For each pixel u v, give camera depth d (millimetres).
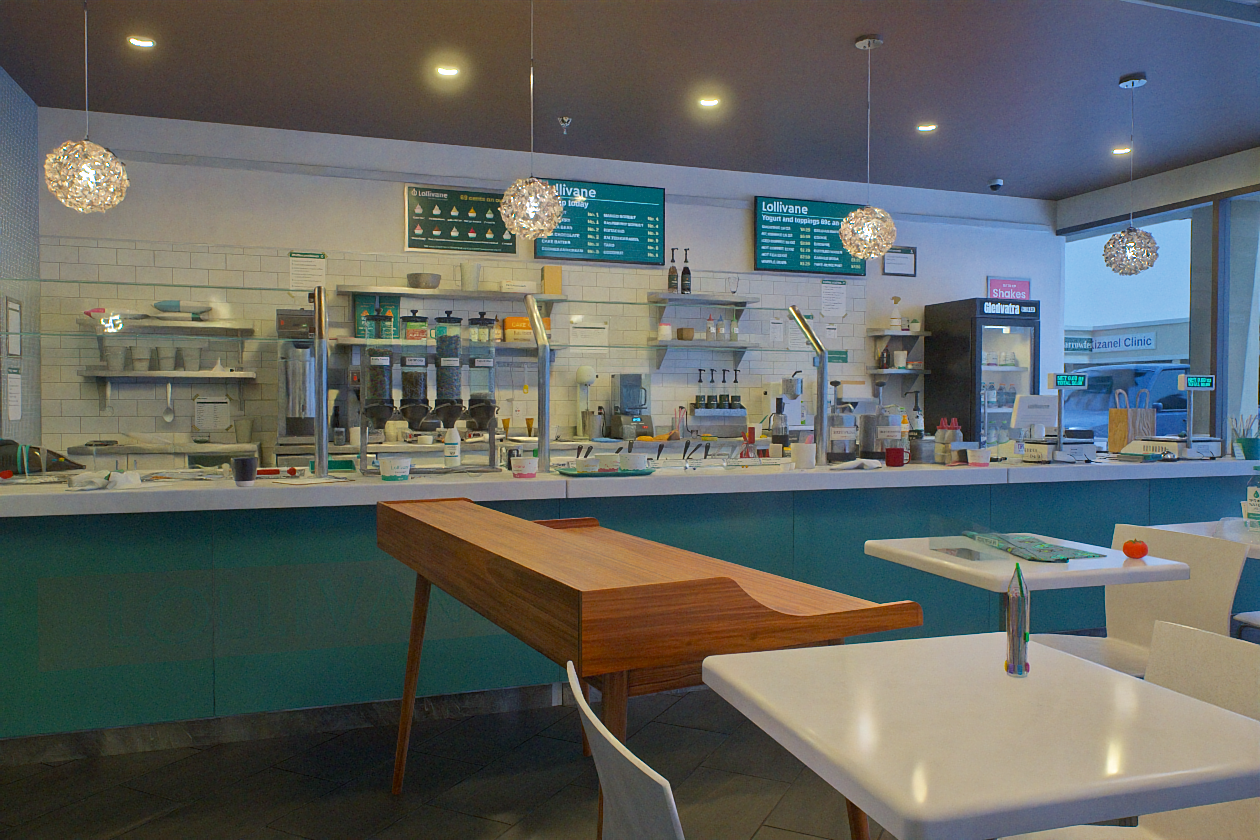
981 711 1182
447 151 6189
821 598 1929
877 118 5601
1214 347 6509
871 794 960
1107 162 6617
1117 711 1183
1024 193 7604
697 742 3127
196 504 2953
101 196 3283
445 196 6181
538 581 1594
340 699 3217
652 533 3587
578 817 2562
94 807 2619
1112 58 4617
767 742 3129
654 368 6705
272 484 3113
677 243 6747
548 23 4203
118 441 5578
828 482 3714
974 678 1323
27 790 2732
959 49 4503
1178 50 4510
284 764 2931
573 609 1464
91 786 2762
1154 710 1187
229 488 2987
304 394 5457
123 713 2995
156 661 3024
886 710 1185
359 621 3232
